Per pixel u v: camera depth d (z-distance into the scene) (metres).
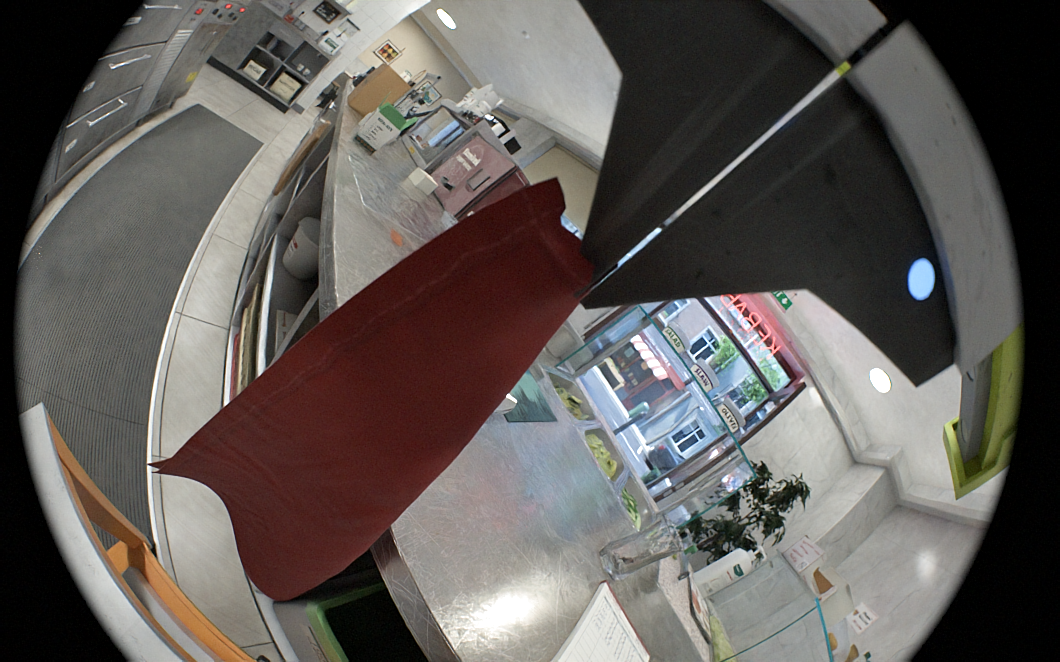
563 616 0.191
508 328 0.064
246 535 0.109
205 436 0.062
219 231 0.882
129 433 0.254
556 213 0.051
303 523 0.092
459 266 0.051
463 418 0.079
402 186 0.709
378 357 0.060
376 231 0.399
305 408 0.065
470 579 0.161
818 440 1.535
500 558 0.199
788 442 1.693
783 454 1.689
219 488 0.100
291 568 0.101
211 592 0.243
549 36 1.931
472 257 0.051
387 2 1.673
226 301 0.820
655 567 0.454
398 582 0.134
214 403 0.605
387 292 0.051
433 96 4.938
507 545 0.217
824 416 1.555
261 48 1.136
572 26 1.563
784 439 1.720
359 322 0.054
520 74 3.296
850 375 1.354
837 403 1.457
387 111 0.575
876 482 0.824
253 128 1.399
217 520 0.409
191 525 0.321
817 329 1.639
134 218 0.372
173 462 0.062
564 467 0.437
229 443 0.068
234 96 1.207
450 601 0.135
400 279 0.050
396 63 3.899
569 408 0.793
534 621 0.166
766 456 1.768
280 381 0.058
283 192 0.810
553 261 0.053
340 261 0.275
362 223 0.372
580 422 0.691
